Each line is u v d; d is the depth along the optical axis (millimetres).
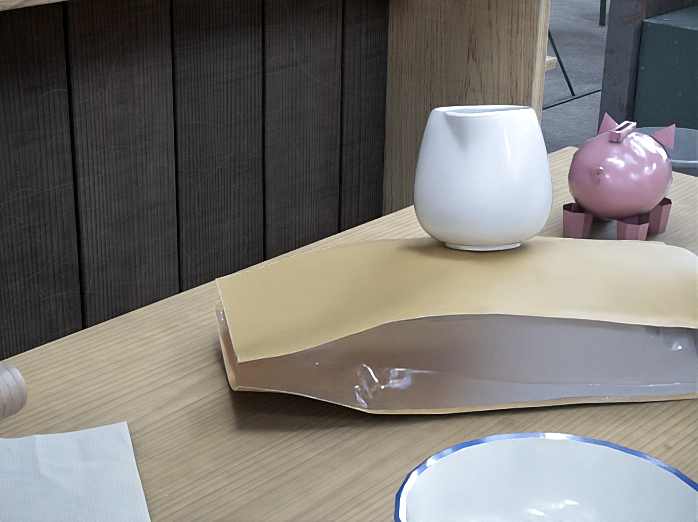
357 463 744
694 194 1203
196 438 767
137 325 912
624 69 3214
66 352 870
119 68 1171
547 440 640
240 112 1304
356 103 1438
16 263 1142
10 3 834
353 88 1427
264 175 1360
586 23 5808
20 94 1098
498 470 639
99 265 1216
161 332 902
